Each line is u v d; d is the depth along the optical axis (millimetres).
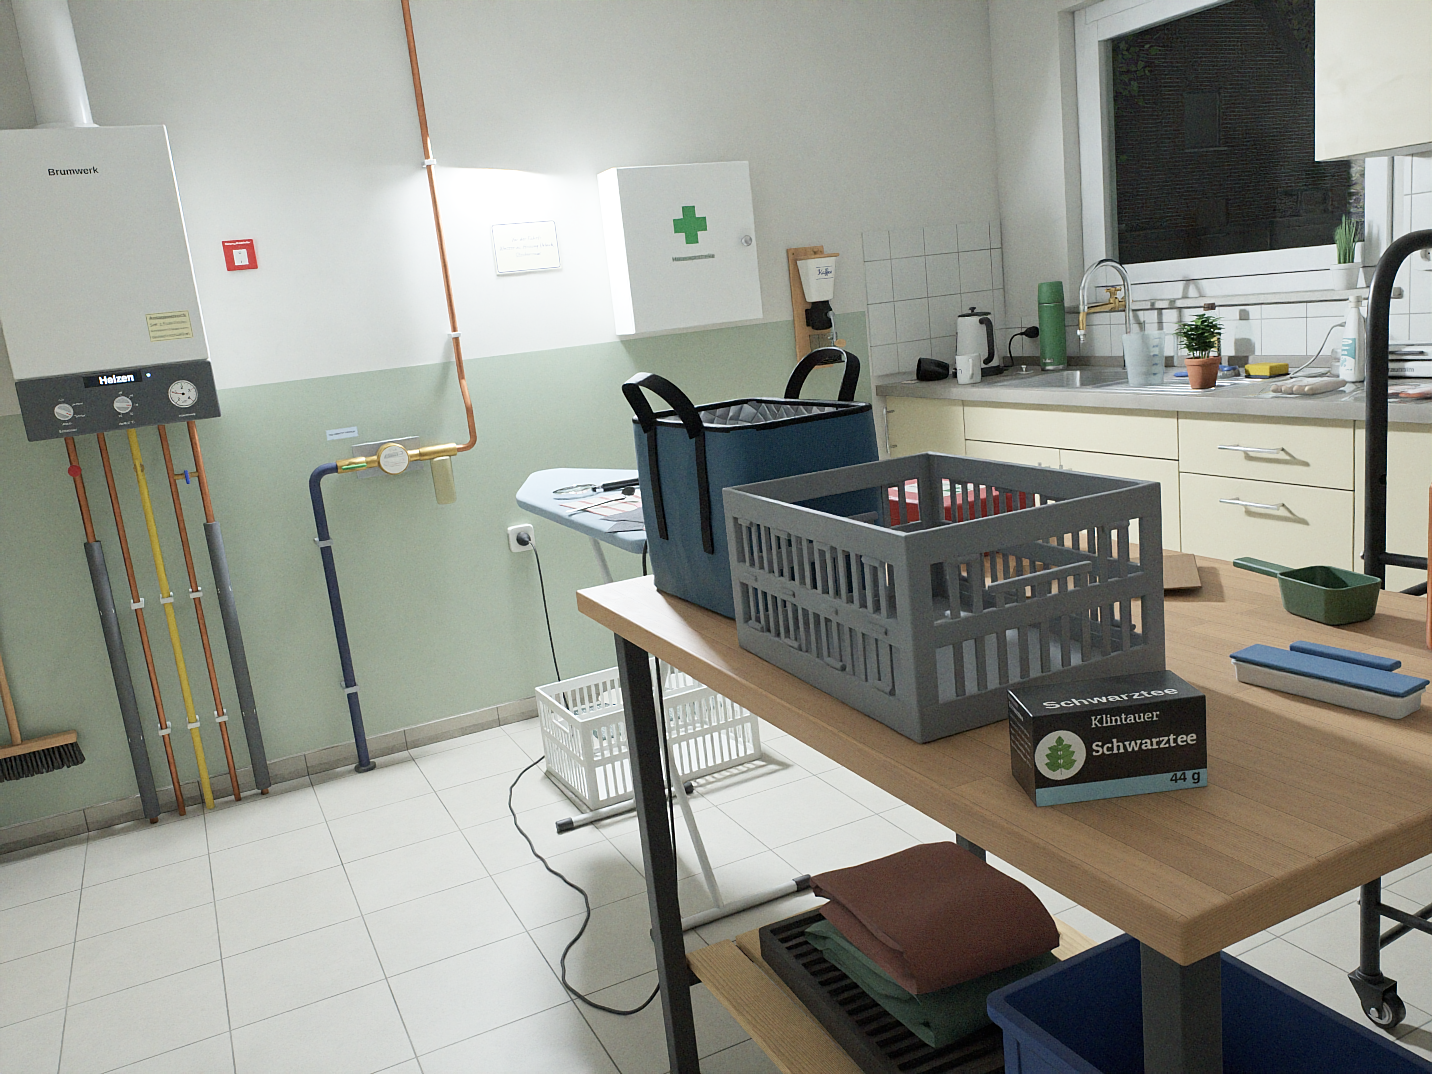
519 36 3485
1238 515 2919
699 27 3728
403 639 3589
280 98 3226
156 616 3274
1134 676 969
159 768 3334
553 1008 2200
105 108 3048
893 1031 1611
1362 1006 1917
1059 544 1295
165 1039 2237
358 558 3494
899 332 4212
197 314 2913
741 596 1398
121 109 3064
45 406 2797
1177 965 817
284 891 2788
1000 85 4213
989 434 3740
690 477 1565
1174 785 927
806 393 4089
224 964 2486
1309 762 952
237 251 3213
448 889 2709
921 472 1495
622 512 2325
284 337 3318
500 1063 2054
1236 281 3548
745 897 2479
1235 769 954
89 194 2775
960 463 1435
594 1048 2067
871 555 1092
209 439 3269
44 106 2820
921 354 4268
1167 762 922
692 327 3864
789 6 3854
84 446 3136
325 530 3359
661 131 3721
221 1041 2210
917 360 4264
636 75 3659
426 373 3505
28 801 3198
